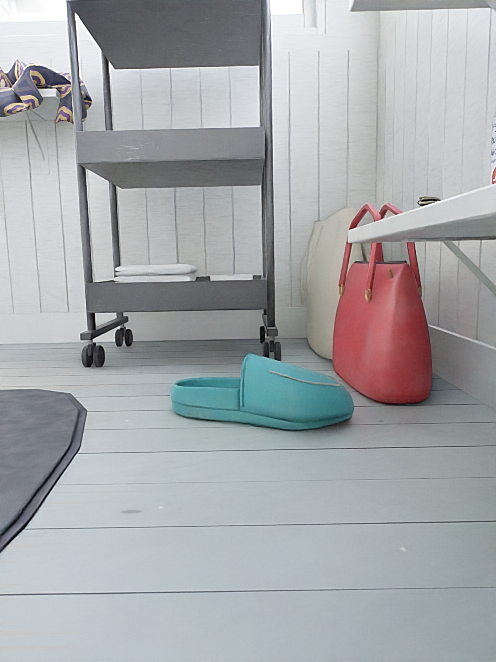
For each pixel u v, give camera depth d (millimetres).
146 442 624
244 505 457
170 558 377
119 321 1270
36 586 347
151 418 720
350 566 362
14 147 1392
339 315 932
